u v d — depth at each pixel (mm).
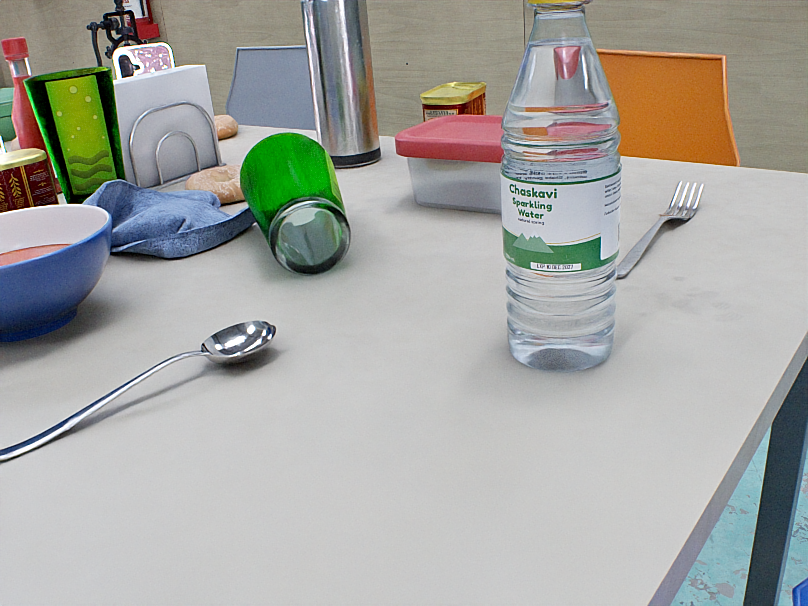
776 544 848
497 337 479
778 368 416
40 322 525
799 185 713
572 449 366
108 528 340
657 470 345
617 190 400
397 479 356
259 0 3832
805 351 461
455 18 3132
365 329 506
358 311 533
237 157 1023
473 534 318
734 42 2471
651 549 300
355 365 462
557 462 357
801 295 497
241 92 1954
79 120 757
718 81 1111
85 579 311
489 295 539
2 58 5940
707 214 658
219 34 4128
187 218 670
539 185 389
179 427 414
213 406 431
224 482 365
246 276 614
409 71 3387
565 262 402
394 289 564
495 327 492
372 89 899
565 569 295
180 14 4283
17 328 519
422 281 573
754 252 571
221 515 342
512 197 404
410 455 373
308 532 327
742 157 2593
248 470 372
